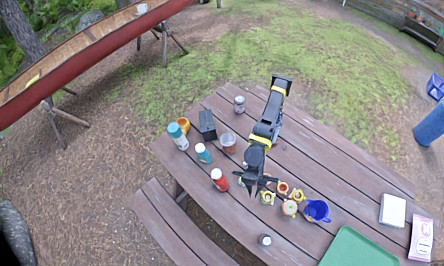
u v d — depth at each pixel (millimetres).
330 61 2842
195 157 943
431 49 3943
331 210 774
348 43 3331
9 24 1539
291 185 863
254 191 841
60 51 1656
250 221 746
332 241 675
